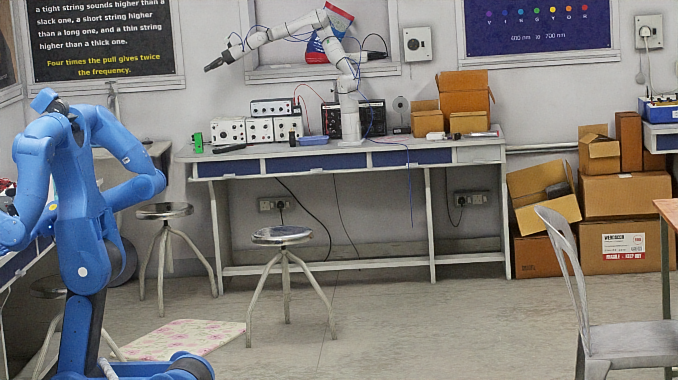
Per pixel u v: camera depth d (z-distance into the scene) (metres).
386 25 7.759
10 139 7.364
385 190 7.626
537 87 7.483
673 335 4.622
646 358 4.431
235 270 7.306
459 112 7.276
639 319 6.361
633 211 7.095
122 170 7.317
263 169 7.123
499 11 7.416
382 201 7.638
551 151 7.520
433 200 7.623
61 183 4.465
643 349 4.504
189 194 7.686
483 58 7.458
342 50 7.194
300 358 6.134
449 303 6.848
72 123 4.513
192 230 7.722
